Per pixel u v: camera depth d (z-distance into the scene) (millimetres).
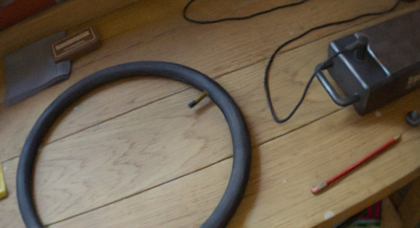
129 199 594
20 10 809
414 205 1013
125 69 729
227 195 549
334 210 535
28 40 847
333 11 783
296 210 546
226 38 774
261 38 761
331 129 617
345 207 535
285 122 639
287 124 636
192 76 692
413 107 615
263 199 565
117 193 604
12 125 721
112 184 615
